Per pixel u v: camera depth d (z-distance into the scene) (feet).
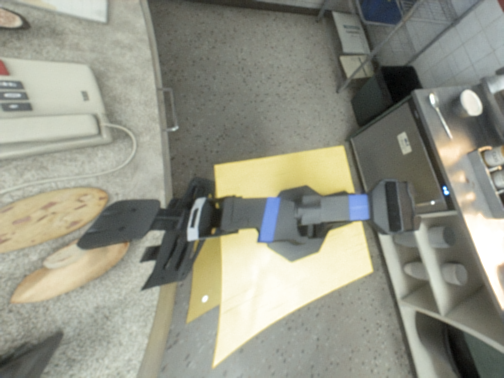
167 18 6.005
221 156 5.433
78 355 1.996
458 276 4.726
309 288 2.601
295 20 7.674
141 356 2.050
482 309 4.574
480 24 5.392
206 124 5.530
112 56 2.540
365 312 5.615
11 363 1.735
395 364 5.588
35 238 2.035
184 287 4.537
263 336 4.764
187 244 1.549
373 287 5.871
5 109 2.117
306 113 6.696
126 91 2.470
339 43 8.150
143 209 1.318
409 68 6.771
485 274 3.793
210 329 4.533
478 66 5.506
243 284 2.383
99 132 2.208
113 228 1.264
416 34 6.817
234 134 5.709
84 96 2.276
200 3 6.498
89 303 2.037
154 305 2.104
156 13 5.947
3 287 1.998
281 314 2.435
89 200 2.129
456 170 4.272
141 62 2.608
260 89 6.369
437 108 4.571
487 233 4.068
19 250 2.038
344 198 1.635
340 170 3.218
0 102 2.135
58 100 2.217
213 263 4.728
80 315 2.021
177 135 5.221
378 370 5.417
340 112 7.195
